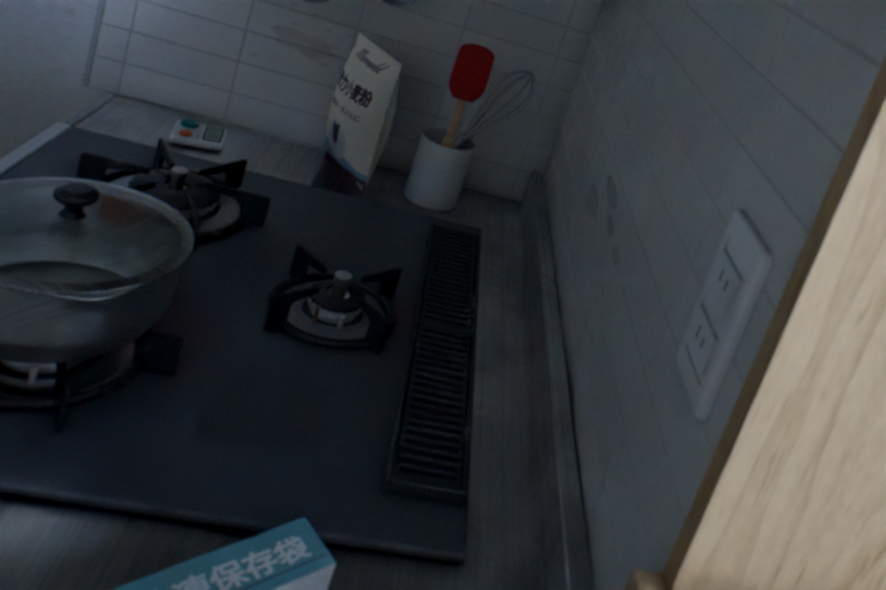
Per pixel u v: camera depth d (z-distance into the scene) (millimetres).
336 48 1294
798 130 527
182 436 695
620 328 757
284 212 1088
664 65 872
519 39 1333
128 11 1233
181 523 631
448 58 1325
